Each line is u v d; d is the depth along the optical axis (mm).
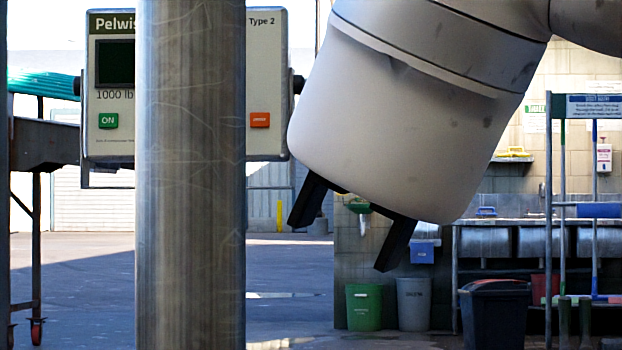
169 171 362
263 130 2004
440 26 568
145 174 366
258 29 2007
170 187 362
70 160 10920
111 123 2013
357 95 593
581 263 13070
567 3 558
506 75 581
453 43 569
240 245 370
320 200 633
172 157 362
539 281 12502
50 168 11525
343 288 13206
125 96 2018
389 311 13176
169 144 363
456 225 12506
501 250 12523
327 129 599
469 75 574
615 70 13079
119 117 2018
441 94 583
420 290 12870
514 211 13052
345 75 596
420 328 12880
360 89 593
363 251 13200
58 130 10936
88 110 2021
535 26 579
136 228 371
